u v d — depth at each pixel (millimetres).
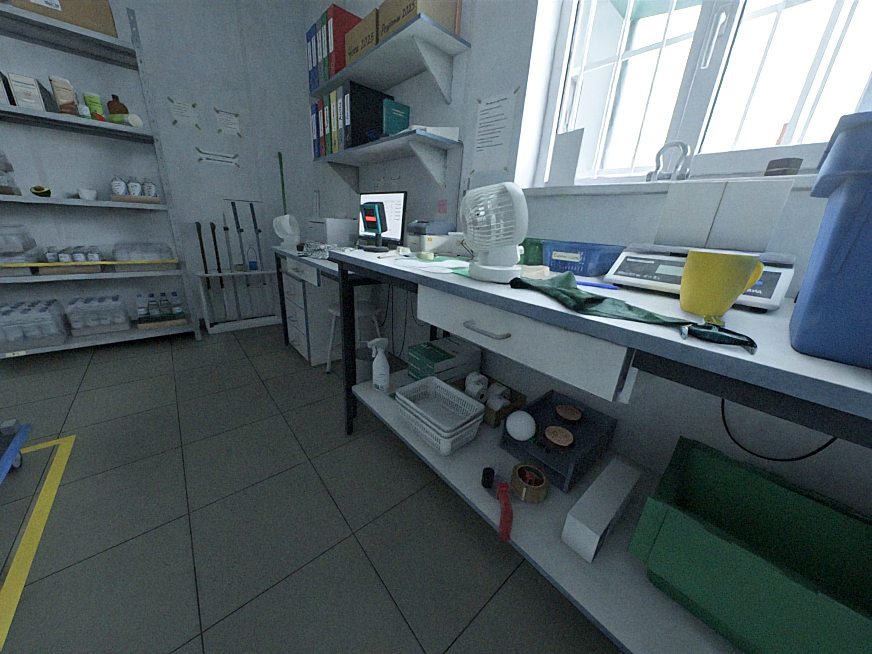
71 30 1570
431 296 757
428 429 1014
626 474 855
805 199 724
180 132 2216
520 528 777
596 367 477
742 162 875
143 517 989
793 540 642
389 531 994
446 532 1002
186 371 1883
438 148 1513
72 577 820
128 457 1219
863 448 721
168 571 847
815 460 782
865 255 315
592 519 714
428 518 1045
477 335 660
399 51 1408
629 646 567
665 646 571
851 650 428
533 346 558
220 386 1746
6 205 1824
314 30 1806
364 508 1067
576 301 543
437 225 1257
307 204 2914
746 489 688
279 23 2403
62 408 1480
